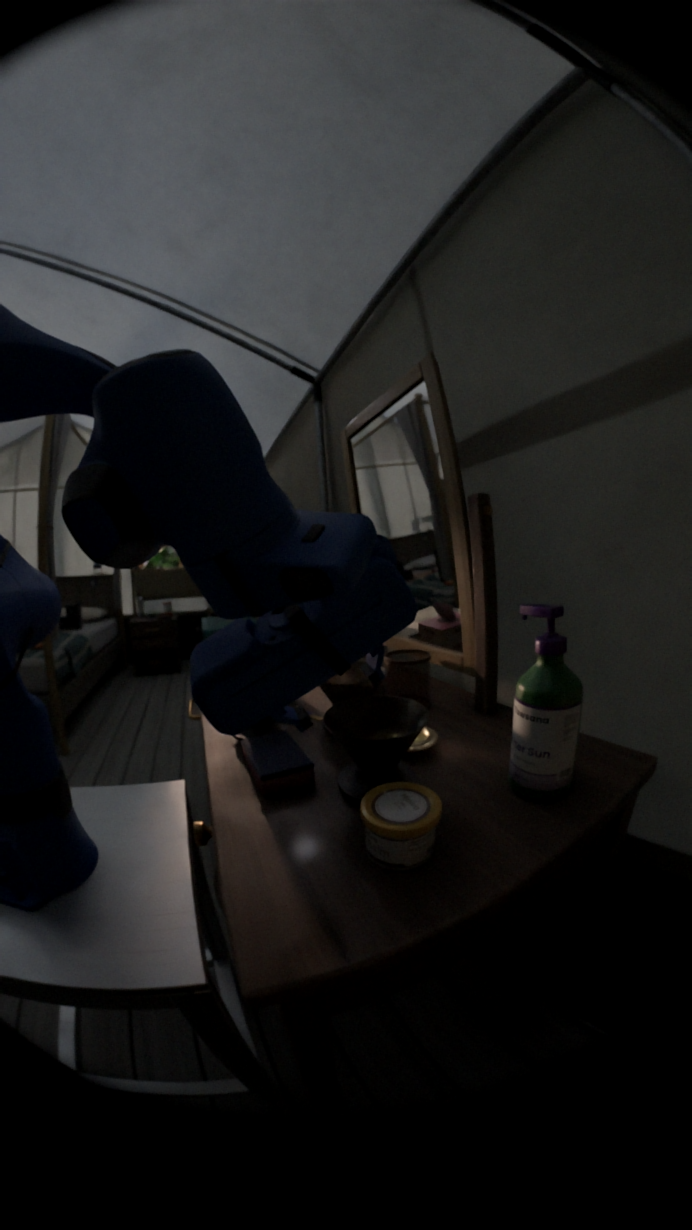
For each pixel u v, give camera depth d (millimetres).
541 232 407
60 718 1541
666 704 308
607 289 338
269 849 257
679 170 143
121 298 1275
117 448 188
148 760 1597
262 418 1993
